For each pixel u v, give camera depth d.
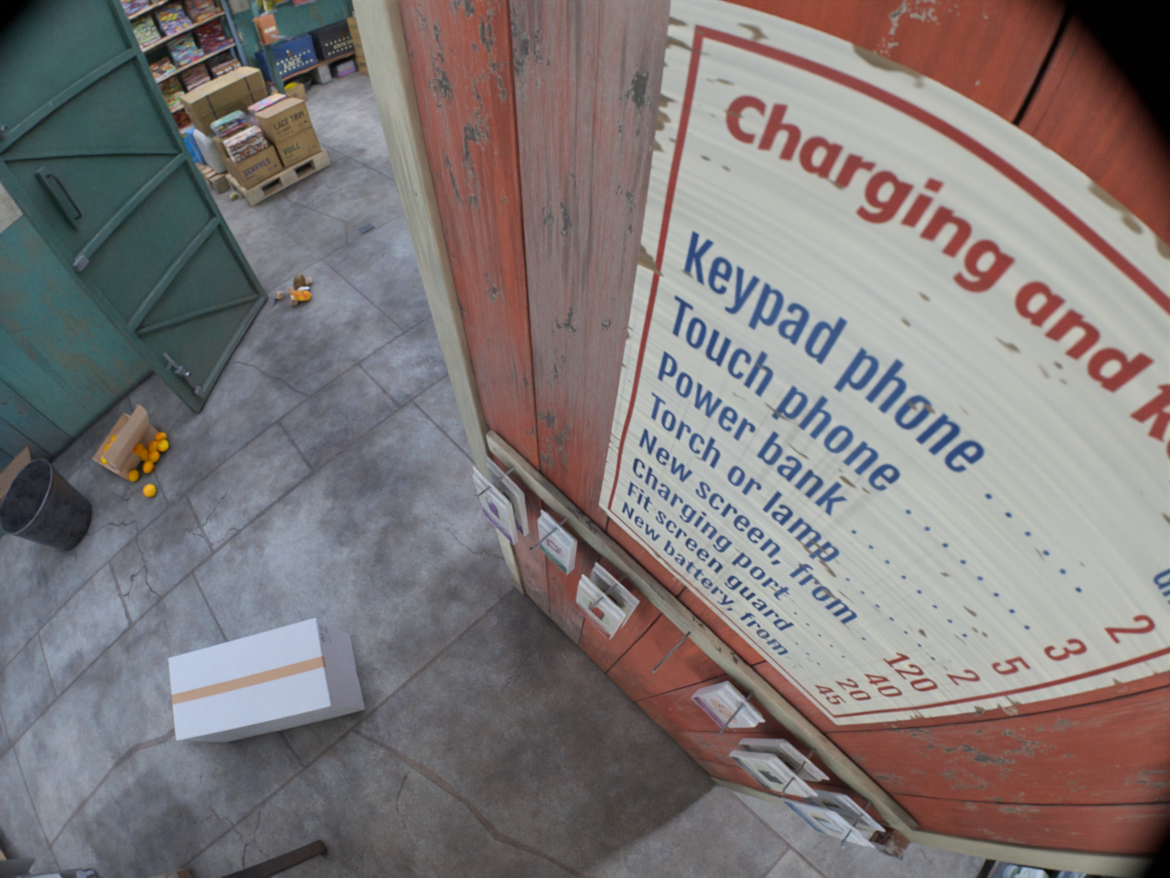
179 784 1.468
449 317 0.596
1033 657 0.224
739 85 0.173
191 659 1.424
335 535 1.960
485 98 0.298
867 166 0.158
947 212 0.144
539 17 0.218
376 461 2.121
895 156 0.146
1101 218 0.094
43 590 1.827
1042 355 0.144
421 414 2.233
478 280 0.500
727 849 1.384
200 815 1.418
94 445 2.237
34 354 1.787
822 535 0.338
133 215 1.599
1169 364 0.096
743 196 0.216
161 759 1.507
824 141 0.165
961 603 0.258
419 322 2.521
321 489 2.063
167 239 1.839
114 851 1.298
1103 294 0.108
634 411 0.434
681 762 1.537
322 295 2.671
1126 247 0.091
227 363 2.457
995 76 0.097
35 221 1.117
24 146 0.966
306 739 1.582
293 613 1.806
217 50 3.574
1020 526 0.195
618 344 0.396
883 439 0.244
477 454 0.940
